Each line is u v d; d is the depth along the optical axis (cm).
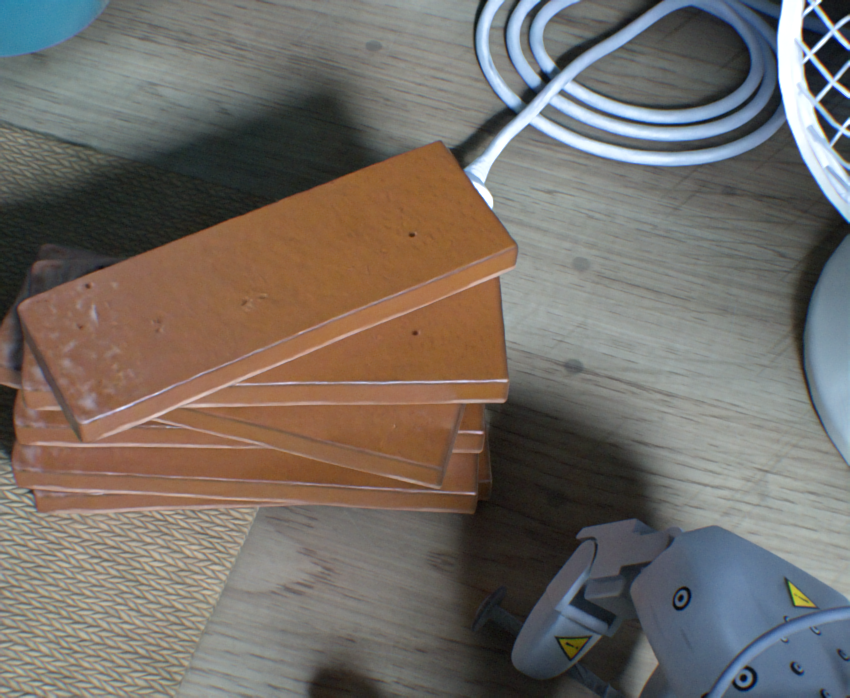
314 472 79.3
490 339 77.6
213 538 81.0
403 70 97.4
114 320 75.4
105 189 91.7
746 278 90.6
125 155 93.5
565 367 87.2
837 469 84.6
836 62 98.9
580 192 93.2
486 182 93.4
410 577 80.8
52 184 91.8
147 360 74.4
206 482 79.2
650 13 99.3
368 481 79.2
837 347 85.9
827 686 61.4
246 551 81.2
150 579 79.8
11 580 79.5
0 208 90.8
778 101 97.2
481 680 78.1
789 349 88.3
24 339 78.8
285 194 92.5
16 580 79.5
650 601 64.5
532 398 86.2
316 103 95.9
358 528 82.0
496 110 96.1
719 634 61.5
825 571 81.6
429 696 77.7
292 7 99.8
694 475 84.2
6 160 92.6
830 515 83.2
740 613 62.0
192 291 76.4
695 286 90.2
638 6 100.7
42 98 95.5
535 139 95.1
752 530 82.7
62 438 79.0
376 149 94.3
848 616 58.2
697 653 61.9
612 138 95.3
